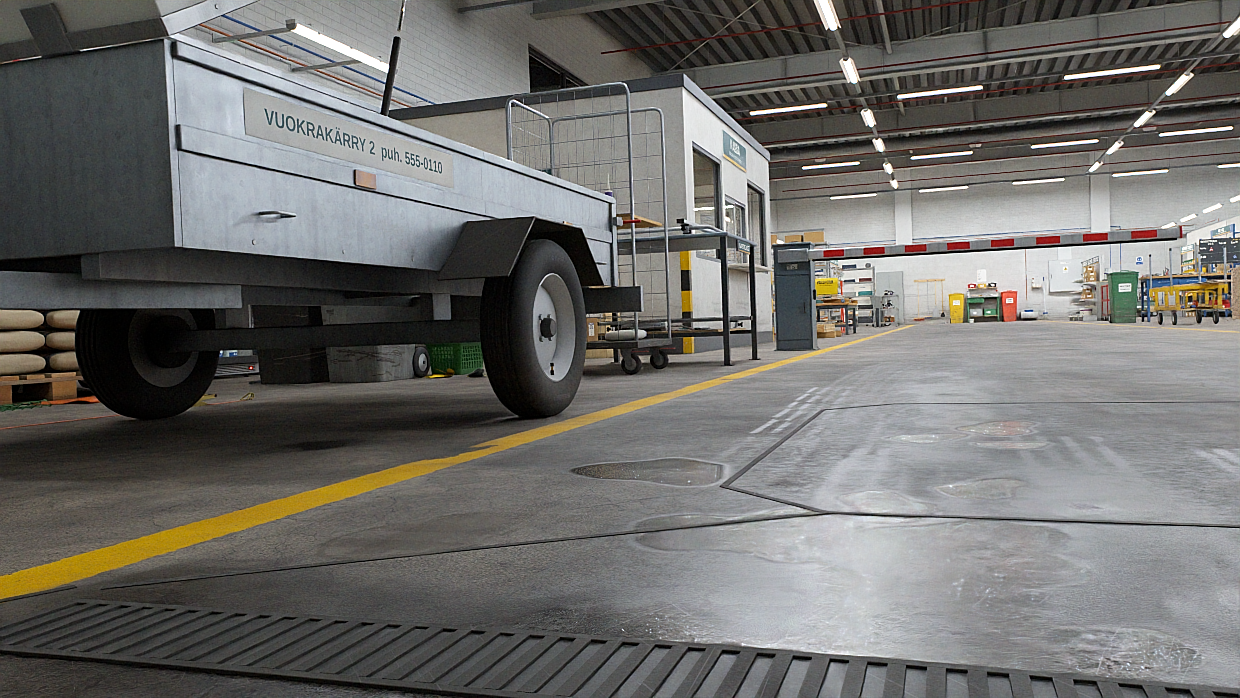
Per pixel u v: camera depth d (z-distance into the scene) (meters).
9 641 0.913
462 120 9.787
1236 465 1.678
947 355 6.675
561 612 0.943
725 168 10.719
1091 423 2.366
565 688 0.734
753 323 7.168
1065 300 31.960
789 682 0.737
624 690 0.733
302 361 5.943
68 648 0.892
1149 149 31.023
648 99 9.132
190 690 0.774
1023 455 1.875
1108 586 0.971
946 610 0.908
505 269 2.712
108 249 1.892
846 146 27.694
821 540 1.211
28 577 1.180
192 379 3.713
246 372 7.394
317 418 3.336
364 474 1.938
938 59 16.933
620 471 1.849
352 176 2.378
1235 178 30.286
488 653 0.828
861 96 17.530
